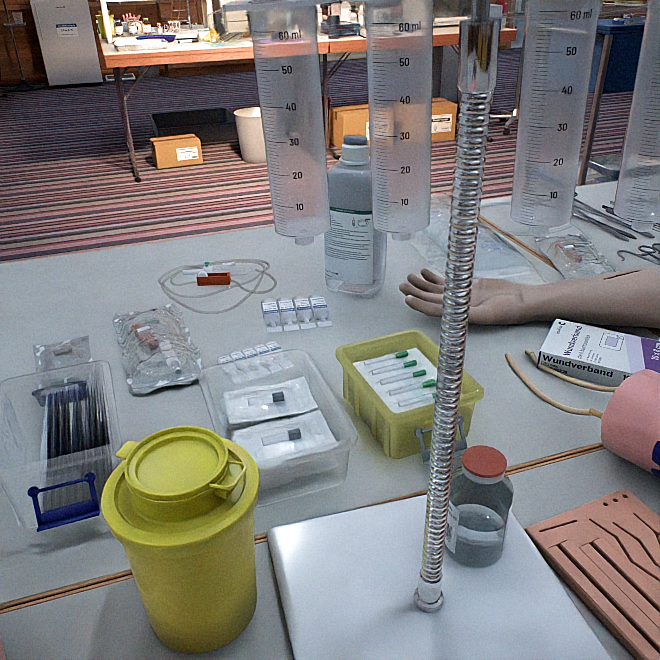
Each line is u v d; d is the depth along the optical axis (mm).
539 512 599
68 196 3739
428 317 922
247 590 481
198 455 452
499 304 866
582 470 646
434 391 680
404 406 658
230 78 7208
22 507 617
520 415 724
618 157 3325
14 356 853
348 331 892
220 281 1022
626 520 573
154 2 7238
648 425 594
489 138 4581
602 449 674
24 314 953
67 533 588
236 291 1005
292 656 481
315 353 845
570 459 660
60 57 6686
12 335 900
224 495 426
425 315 927
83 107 5965
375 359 724
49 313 954
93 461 612
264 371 799
